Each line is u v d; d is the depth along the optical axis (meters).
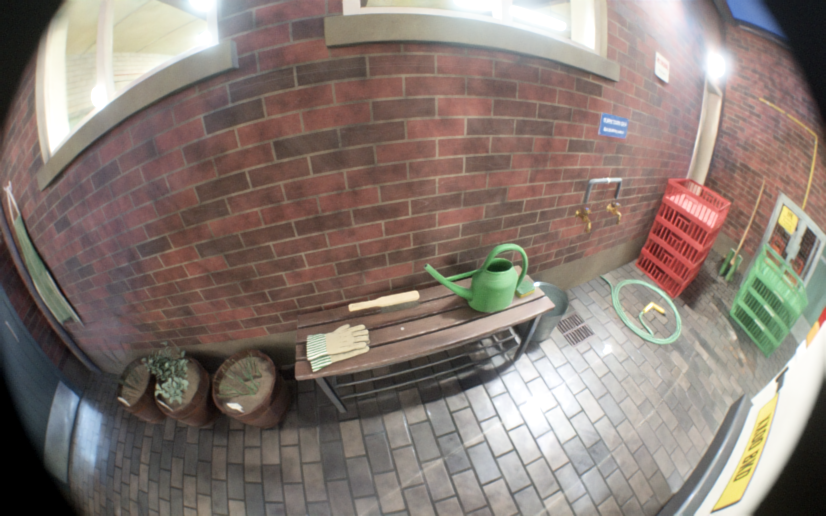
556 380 1.160
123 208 0.574
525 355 1.323
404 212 0.984
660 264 1.579
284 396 1.034
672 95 0.976
